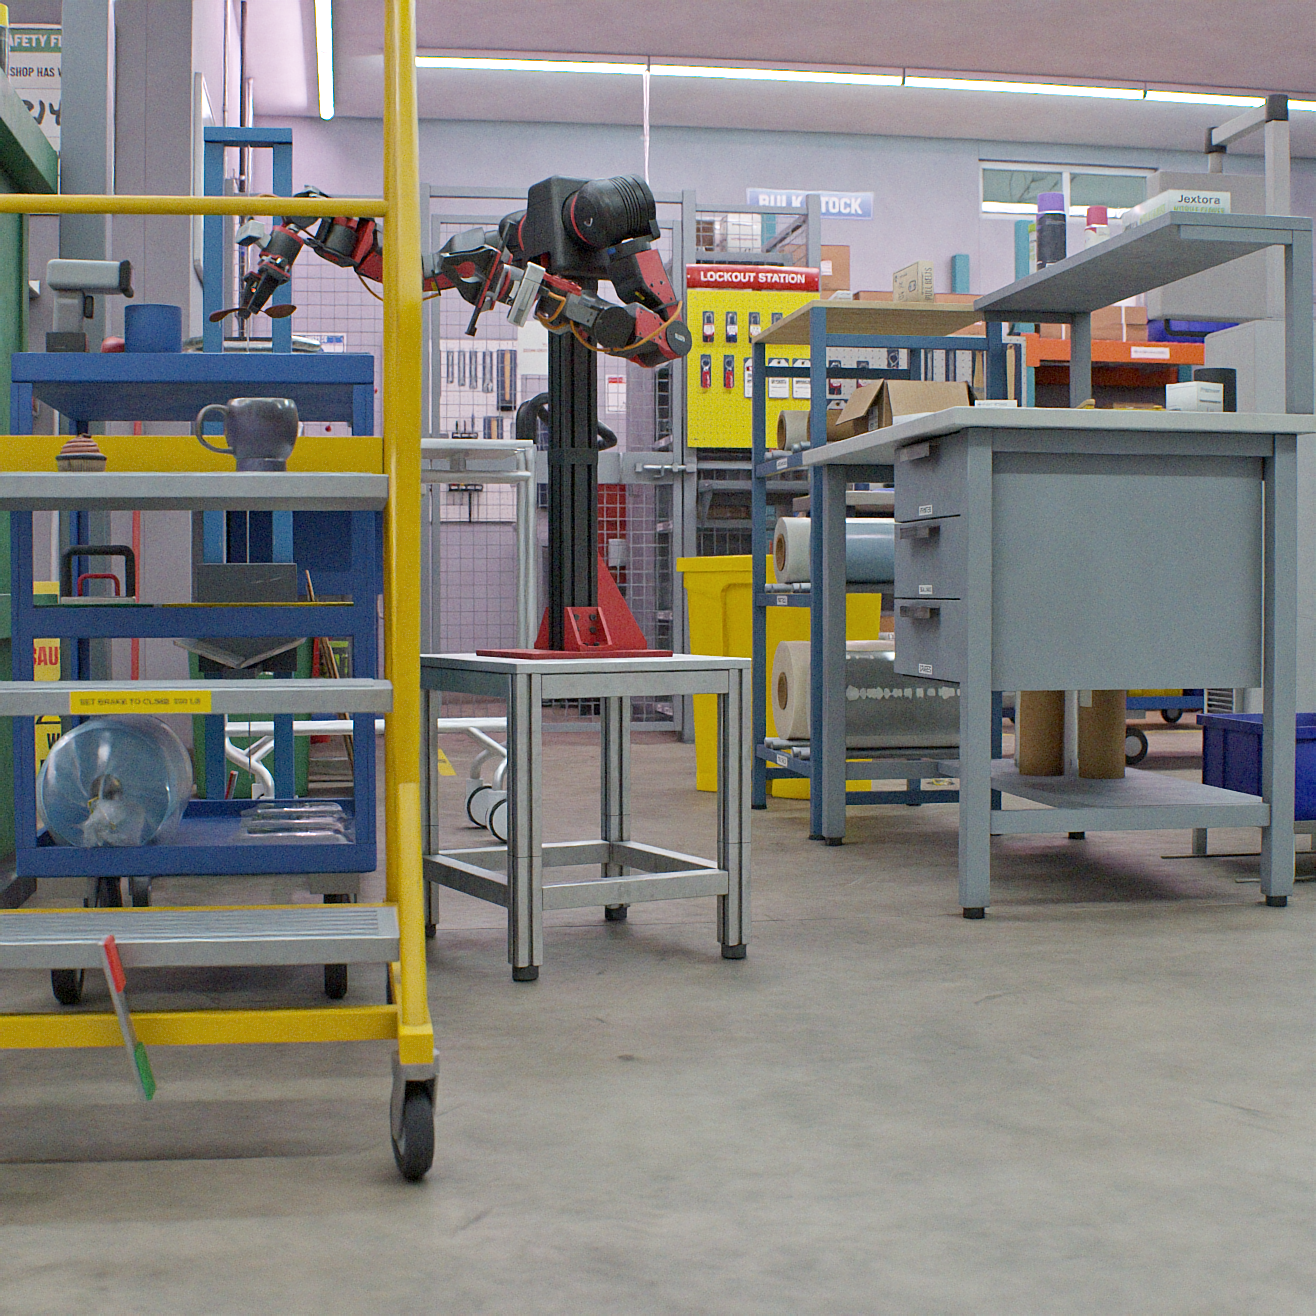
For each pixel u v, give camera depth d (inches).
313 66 346.98
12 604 101.44
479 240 125.64
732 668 117.72
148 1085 71.63
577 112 383.35
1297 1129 79.22
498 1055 93.76
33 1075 88.84
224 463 100.06
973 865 132.24
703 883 117.22
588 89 365.43
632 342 113.84
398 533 75.44
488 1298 60.88
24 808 101.87
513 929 112.19
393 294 86.92
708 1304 60.35
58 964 72.93
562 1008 104.52
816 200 288.75
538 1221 68.60
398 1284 62.08
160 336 103.02
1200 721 162.43
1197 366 415.25
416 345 73.47
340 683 82.38
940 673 138.62
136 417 122.00
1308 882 147.38
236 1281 62.15
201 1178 73.34
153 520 229.45
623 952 120.92
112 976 71.27
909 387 161.15
